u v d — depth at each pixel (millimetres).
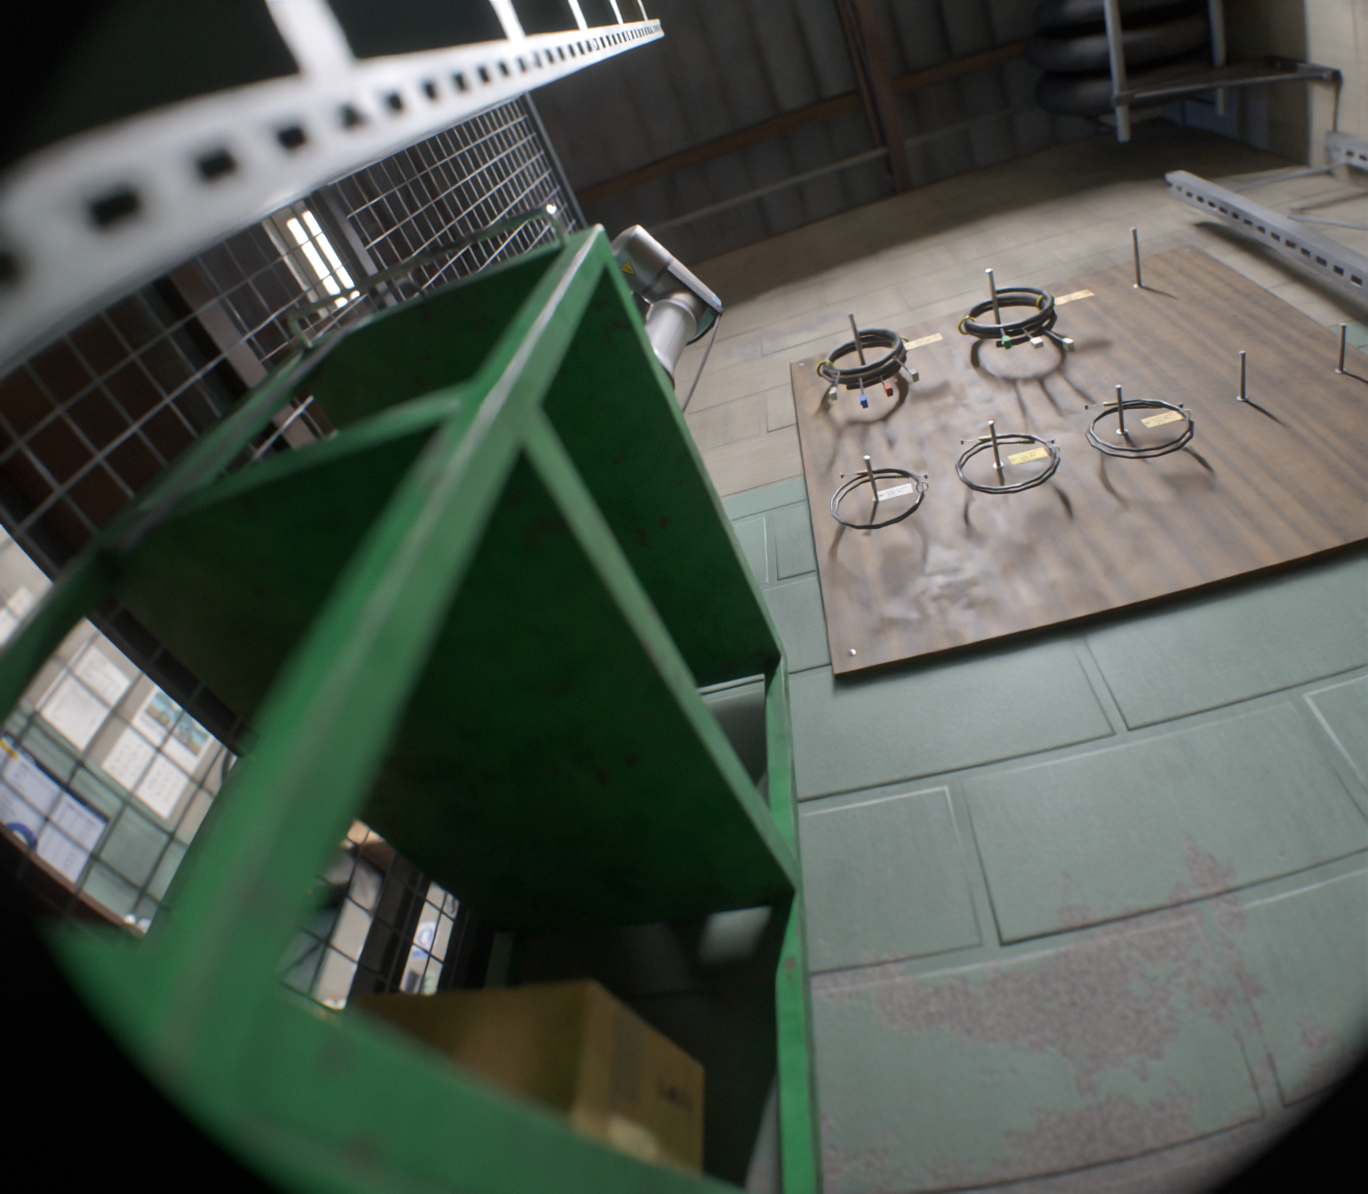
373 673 241
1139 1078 535
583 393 737
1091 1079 548
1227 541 921
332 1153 162
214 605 476
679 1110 507
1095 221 1911
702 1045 676
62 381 737
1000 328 1387
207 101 308
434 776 594
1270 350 1200
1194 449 1077
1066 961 631
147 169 181
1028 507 1102
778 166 3249
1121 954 618
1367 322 1193
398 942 761
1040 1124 534
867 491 1268
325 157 268
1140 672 841
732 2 2937
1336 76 1525
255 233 3454
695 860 677
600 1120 406
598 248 643
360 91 302
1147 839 691
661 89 3114
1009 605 967
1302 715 727
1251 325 1275
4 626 1844
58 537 873
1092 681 857
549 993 450
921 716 899
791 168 3263
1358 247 1394
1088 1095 539
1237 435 1067
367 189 2659
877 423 1431
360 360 711
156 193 184
